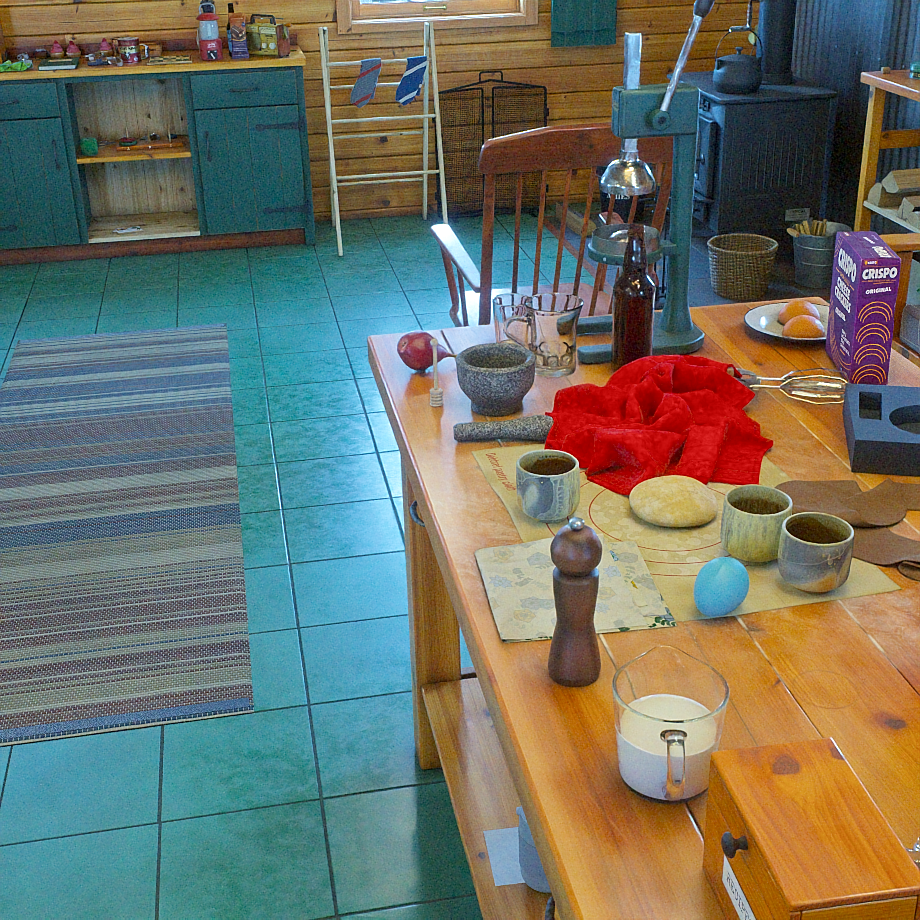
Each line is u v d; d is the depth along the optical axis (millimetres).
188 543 3474
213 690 2863
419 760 2608
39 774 2625
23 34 5853
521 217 6453
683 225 2165
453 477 1795
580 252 3371
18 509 3678
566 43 6253
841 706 1303
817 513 1513
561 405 1978
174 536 3511
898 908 913
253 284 5554
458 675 2521
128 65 5608
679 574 1542
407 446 1896
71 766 2645
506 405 1971
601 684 1346
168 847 2423
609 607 1471
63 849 2425
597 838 1138
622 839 1137
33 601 3222
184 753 2674
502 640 1416
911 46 5178
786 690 1329
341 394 4413
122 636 3069
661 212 3315
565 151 3125
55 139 5651
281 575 3321
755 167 5389
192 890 2322
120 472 3882
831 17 5822
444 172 6489
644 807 1173
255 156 5844
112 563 3386
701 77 5709
